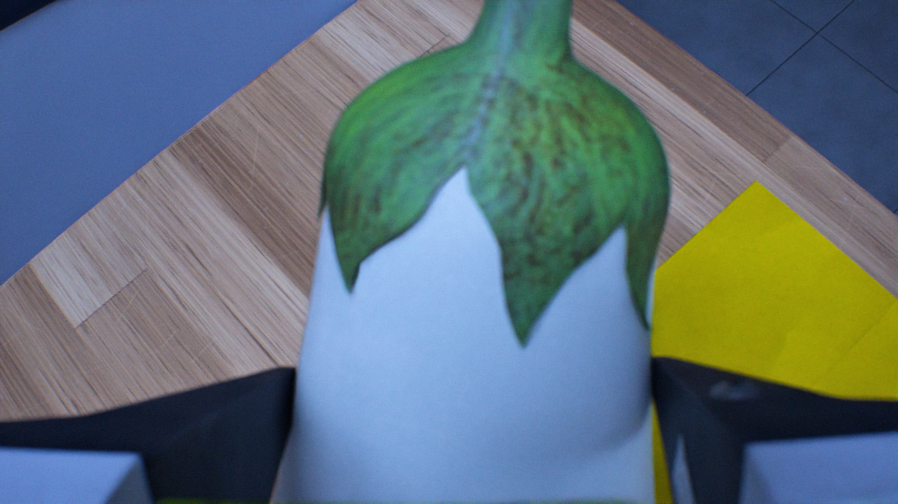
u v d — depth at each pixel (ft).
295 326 1.146
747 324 1.053
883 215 1.074
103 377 1.162
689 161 1.145
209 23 1.843
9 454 0.277
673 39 4.618
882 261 1.053
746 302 1.063
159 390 1.143
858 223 1.076
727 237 1.098
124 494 0.262
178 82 1.972
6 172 1.971
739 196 1.115
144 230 1.236
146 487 0.279
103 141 2.038
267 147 1.253
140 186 1.265
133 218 1.246
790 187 1.109
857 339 1.023
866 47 4.426
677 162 1.147
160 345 1.166
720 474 0.295
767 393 0.342
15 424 0.326
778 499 0.229
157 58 1.869
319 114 1.260
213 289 1.184
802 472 0.241
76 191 2.163
